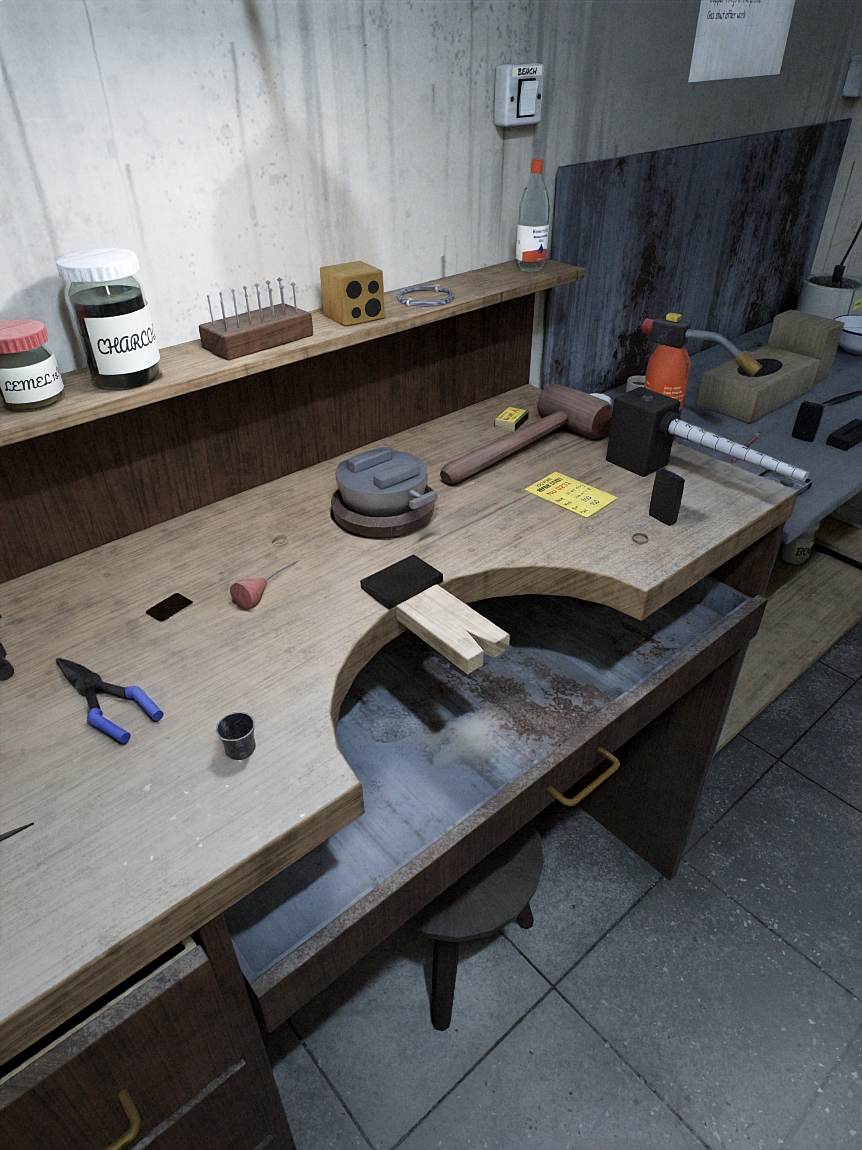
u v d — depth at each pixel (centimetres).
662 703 101.1
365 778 93.2
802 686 201.3
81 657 77.7
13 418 73.8
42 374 73.5
